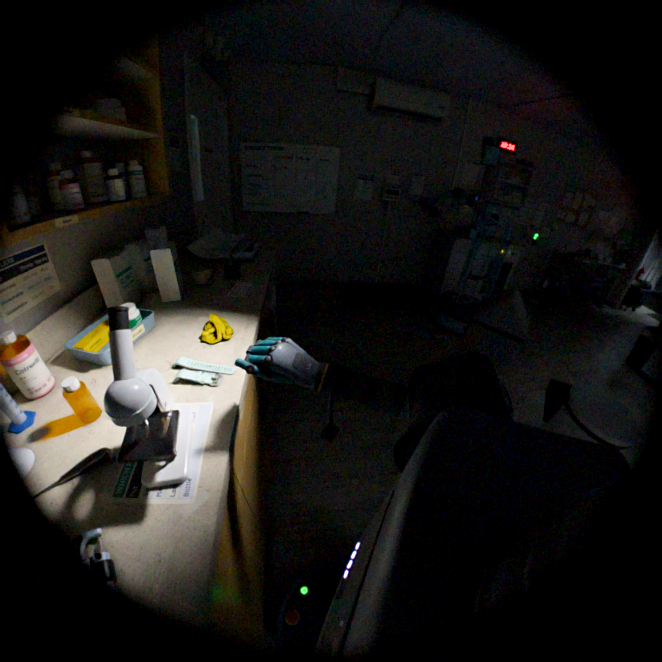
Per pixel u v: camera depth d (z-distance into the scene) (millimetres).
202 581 235
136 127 596
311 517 1024
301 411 1565
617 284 3770
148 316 668
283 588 764
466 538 80
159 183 836
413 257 3241
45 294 531
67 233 595
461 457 112
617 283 3769
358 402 436
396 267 3294
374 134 2400
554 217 3095
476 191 2687
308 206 2736
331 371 438
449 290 3043
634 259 3389
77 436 370
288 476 1190
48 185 469
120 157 757
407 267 3311
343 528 990
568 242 3348
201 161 1794
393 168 2613
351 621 77
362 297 3022
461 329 2426
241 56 1783
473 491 97
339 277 3280
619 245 3381
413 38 1363
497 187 2576
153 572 231
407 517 90
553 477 99
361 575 97
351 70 2032
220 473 368
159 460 355
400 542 82
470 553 74
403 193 2777
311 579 670
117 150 741
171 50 940
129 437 312
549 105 1829
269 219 2776
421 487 100
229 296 921
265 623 603
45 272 527
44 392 424
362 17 1201
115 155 748
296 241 2955
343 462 1282
